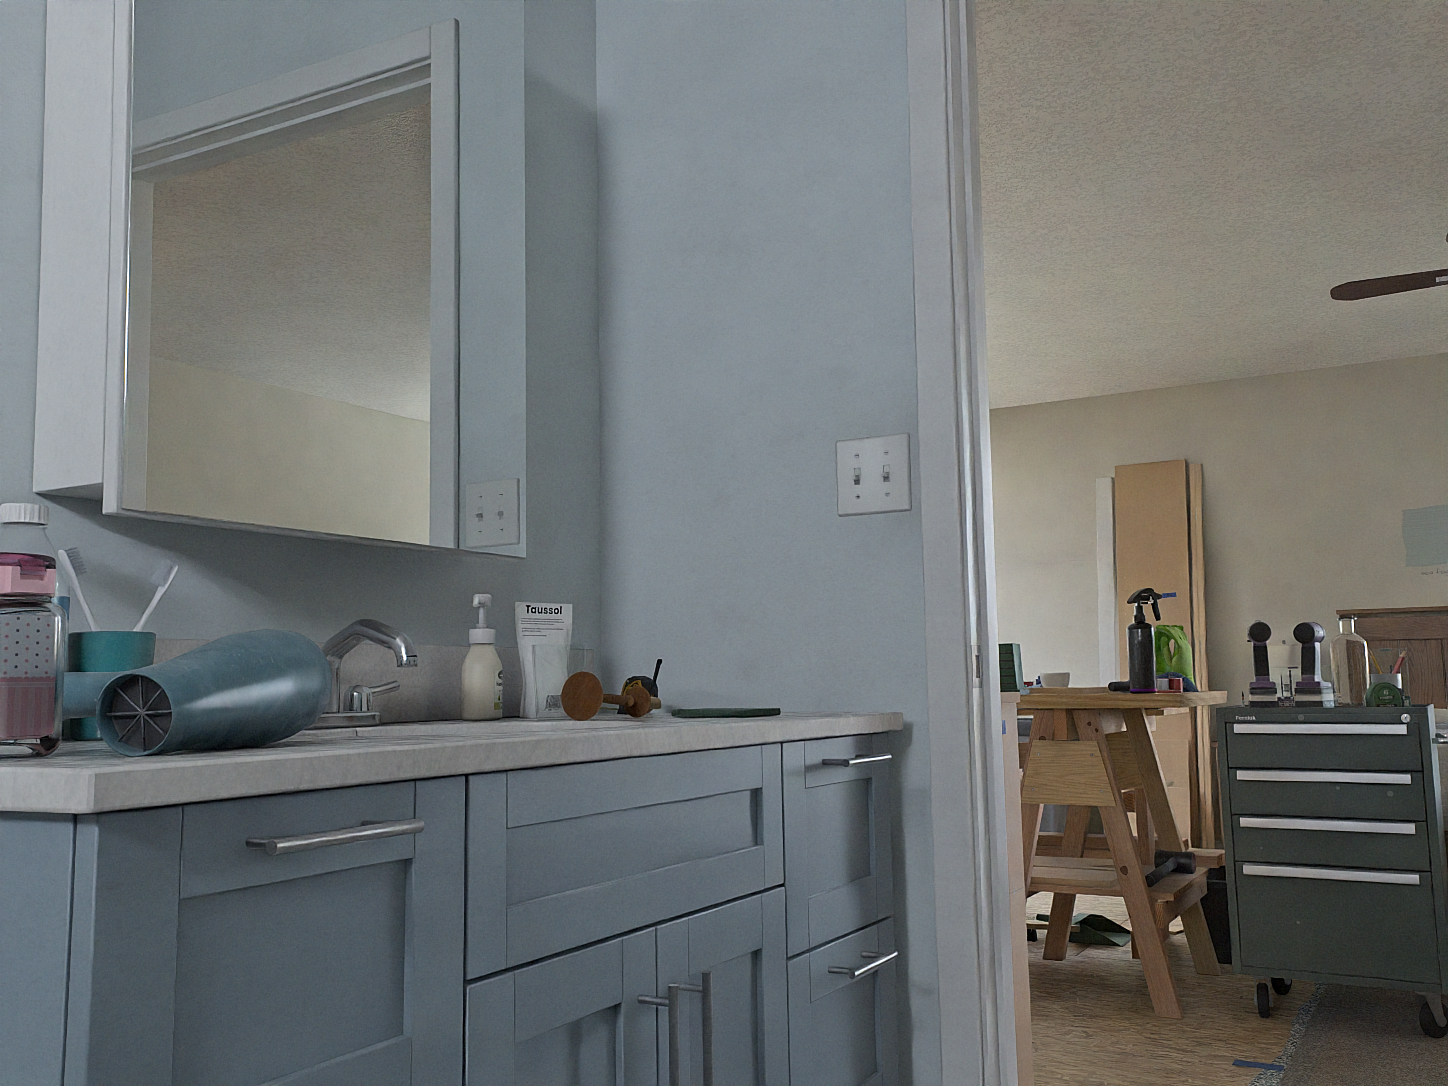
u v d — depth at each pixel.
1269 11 3.095
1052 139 3.780
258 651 0.986
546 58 2.099
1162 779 4.166
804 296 1.990
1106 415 7.151
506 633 1.912
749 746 1.448
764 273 2.028
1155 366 6.537
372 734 1.488
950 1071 1.765
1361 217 4.487
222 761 0.821
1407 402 6.448
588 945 1.177
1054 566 7.218
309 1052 0.897
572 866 1.166
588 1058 1.166
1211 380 6.870
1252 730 3.498
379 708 1.650
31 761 0.847
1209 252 4.811
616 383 2.148
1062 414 7.270
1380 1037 3.351
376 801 0.954
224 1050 0.838
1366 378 6.544
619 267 2.165
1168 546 6.849
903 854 1.837
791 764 1.533
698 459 2.058
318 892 0.912
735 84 2.084
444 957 1.005
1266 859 3.487
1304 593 6.595
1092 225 4.497
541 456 2.014
